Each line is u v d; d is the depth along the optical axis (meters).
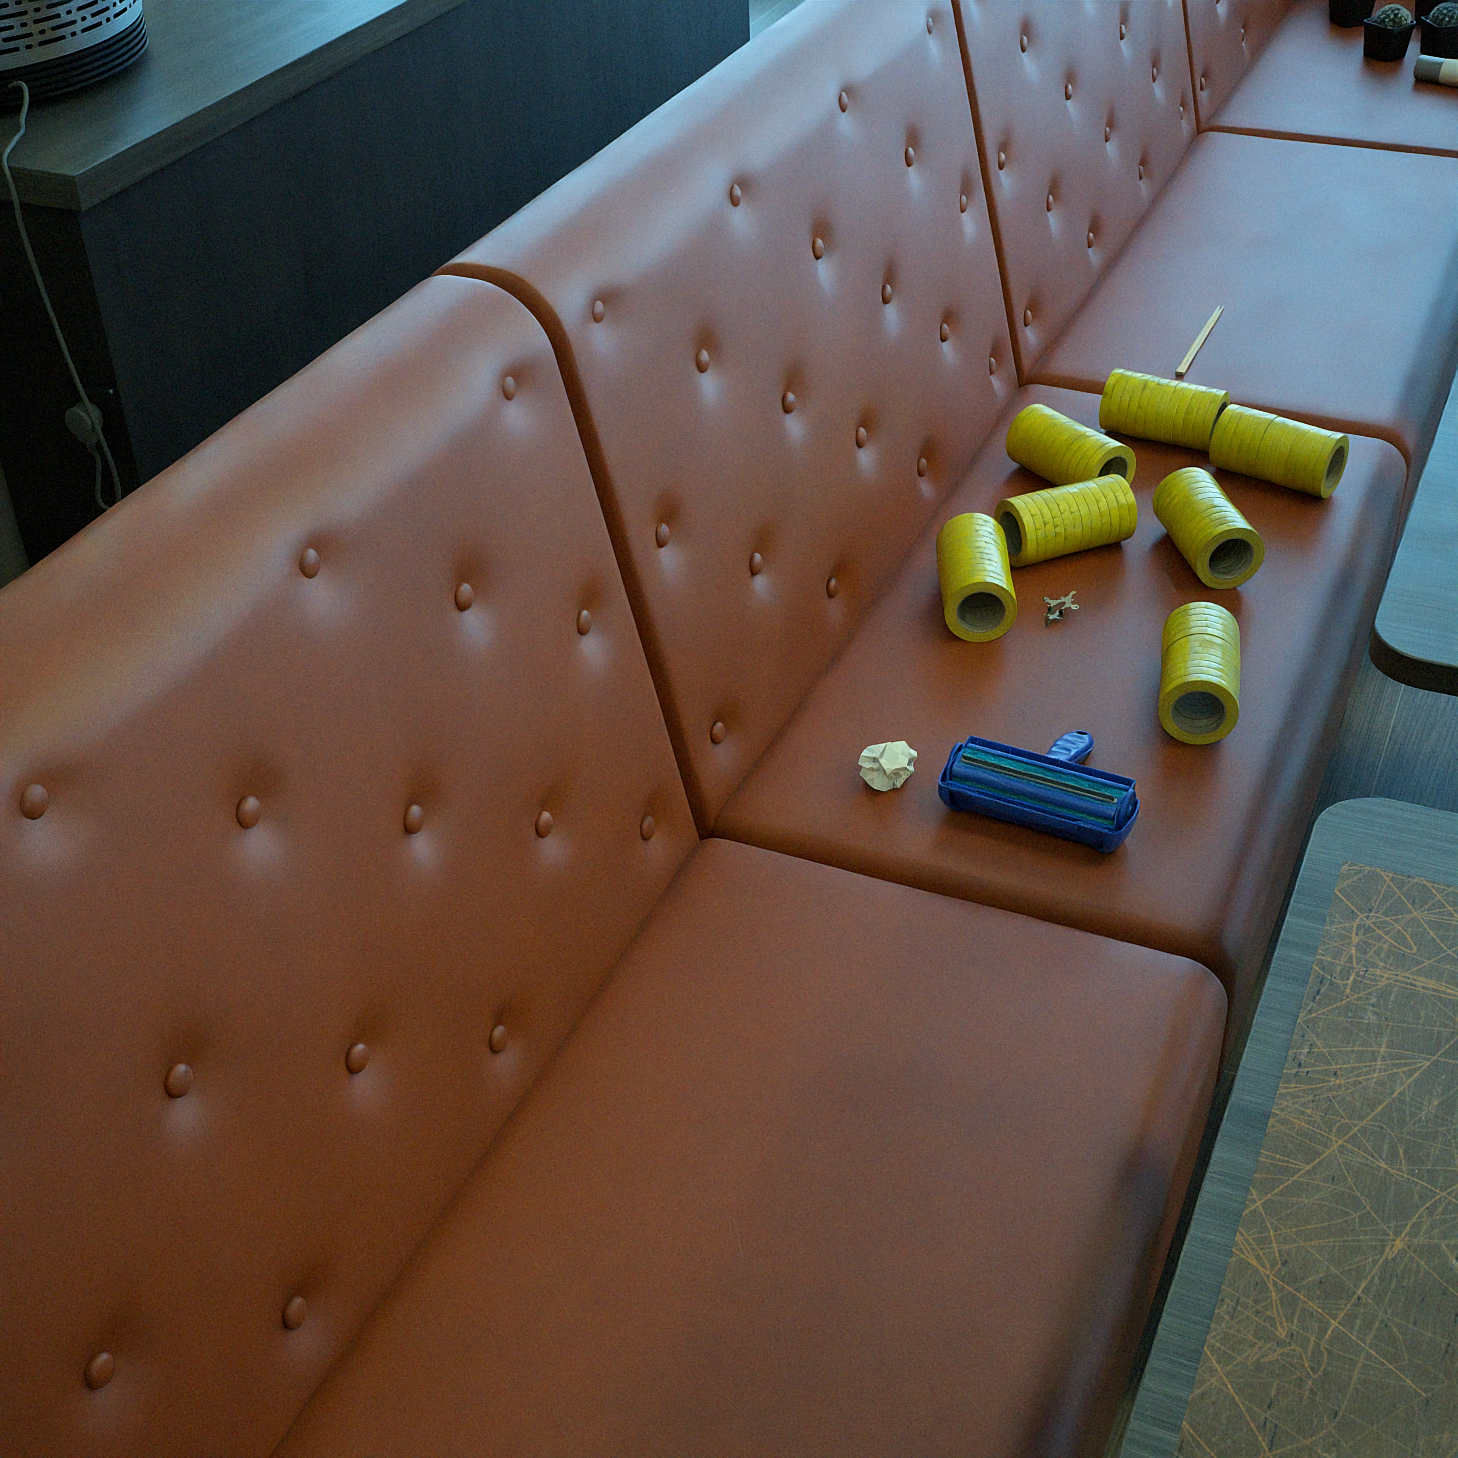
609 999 1.757
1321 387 2.683
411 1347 1.461
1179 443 2.532
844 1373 1.429
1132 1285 1.529
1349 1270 1.123
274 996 1.390
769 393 2.050
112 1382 1.279
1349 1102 1.227
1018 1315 1.468
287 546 1.409
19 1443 1.200
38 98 2.452
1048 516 2.283
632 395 1.814
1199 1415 1.050
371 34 2.753
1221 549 2.307
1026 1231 1.531
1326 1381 1.064
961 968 1.773
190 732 1.315
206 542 1.362
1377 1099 1.228
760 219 2.030
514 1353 1.453
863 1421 1.397
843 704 2.113
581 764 1.748
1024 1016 1.721
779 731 2.091
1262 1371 1.071
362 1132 1.482
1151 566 2.317
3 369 2.522
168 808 1.297
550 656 1.699
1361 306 2.887
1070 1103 1.637
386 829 1.500
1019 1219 1.540
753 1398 1.415
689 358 1.906
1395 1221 1.150
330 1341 1.459
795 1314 1.472
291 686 1.403
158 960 1.291
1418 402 2.676
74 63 2.469
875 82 2.275
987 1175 1.576
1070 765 1.930
